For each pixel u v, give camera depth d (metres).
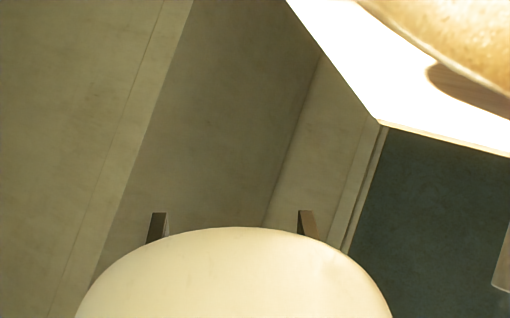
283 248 0.109
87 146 1.162
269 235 0.113
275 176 1.789
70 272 1.108
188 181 1.309
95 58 1.208
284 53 1.588
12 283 1.168
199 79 1.228
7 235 1.205
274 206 1.800
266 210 1.801
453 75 0.163
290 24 1.569
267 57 1.498
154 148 1.149
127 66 1.163
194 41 1.170
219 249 0.106
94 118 1.171
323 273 0.105
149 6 1.173
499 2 0.077
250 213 1.691
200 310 0.091
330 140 1.767
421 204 1.613
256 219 1.747
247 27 1.354
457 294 1.520
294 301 0.094
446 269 1.546
